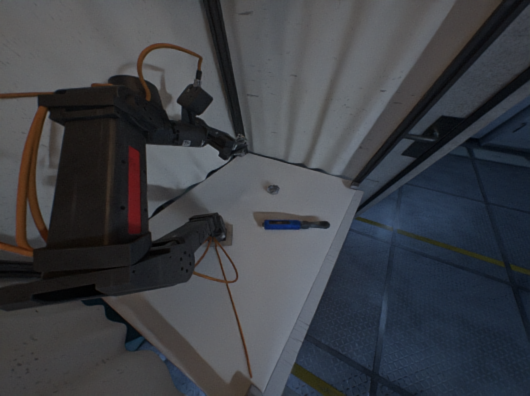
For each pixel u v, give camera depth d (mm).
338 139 589
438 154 609
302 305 401
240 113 657
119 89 170
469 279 1059
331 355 838
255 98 590
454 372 787
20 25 237
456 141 550
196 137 298
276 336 363
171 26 376
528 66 371
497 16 243
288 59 445
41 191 334
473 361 811
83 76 311
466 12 274
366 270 1113
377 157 526
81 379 256
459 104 471
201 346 355
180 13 384
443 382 767
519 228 1297
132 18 323
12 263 341
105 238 126
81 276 113
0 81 248
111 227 130
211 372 329
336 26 357
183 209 617
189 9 394
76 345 281
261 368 331
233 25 437
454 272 1090
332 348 855
